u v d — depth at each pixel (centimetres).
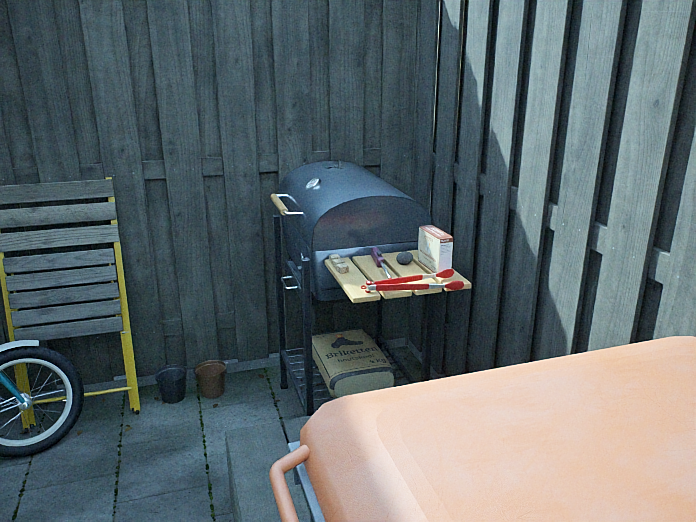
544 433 63.7
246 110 233.3
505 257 202.8
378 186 195.9
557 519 52.5
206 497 197.4
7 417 238.7
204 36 223.2
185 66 221.6
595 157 149.9
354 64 239.5
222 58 224.4
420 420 65.9
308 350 196.8
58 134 216.9
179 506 193.7
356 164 236.9
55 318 224.0
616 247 146.1
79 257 223.8
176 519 188.5
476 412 67.3
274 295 267.3
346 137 248.7
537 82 169.7
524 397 70.1
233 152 237.3
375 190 189.8
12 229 223.2
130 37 216.2
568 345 168.6
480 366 221.1
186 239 243.6
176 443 223.5
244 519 153.0
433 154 244.9
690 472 58.1
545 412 67.3
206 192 243.0
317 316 277.2
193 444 222.9
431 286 160.3
